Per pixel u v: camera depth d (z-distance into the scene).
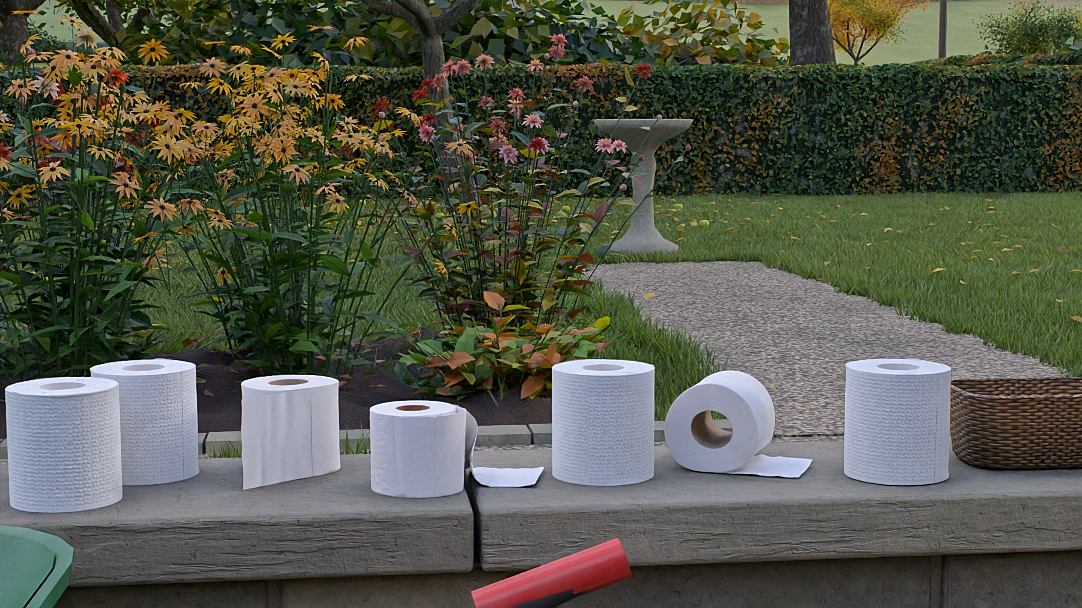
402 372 4.391
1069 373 5.016
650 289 7.378
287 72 4.491
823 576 1.540
